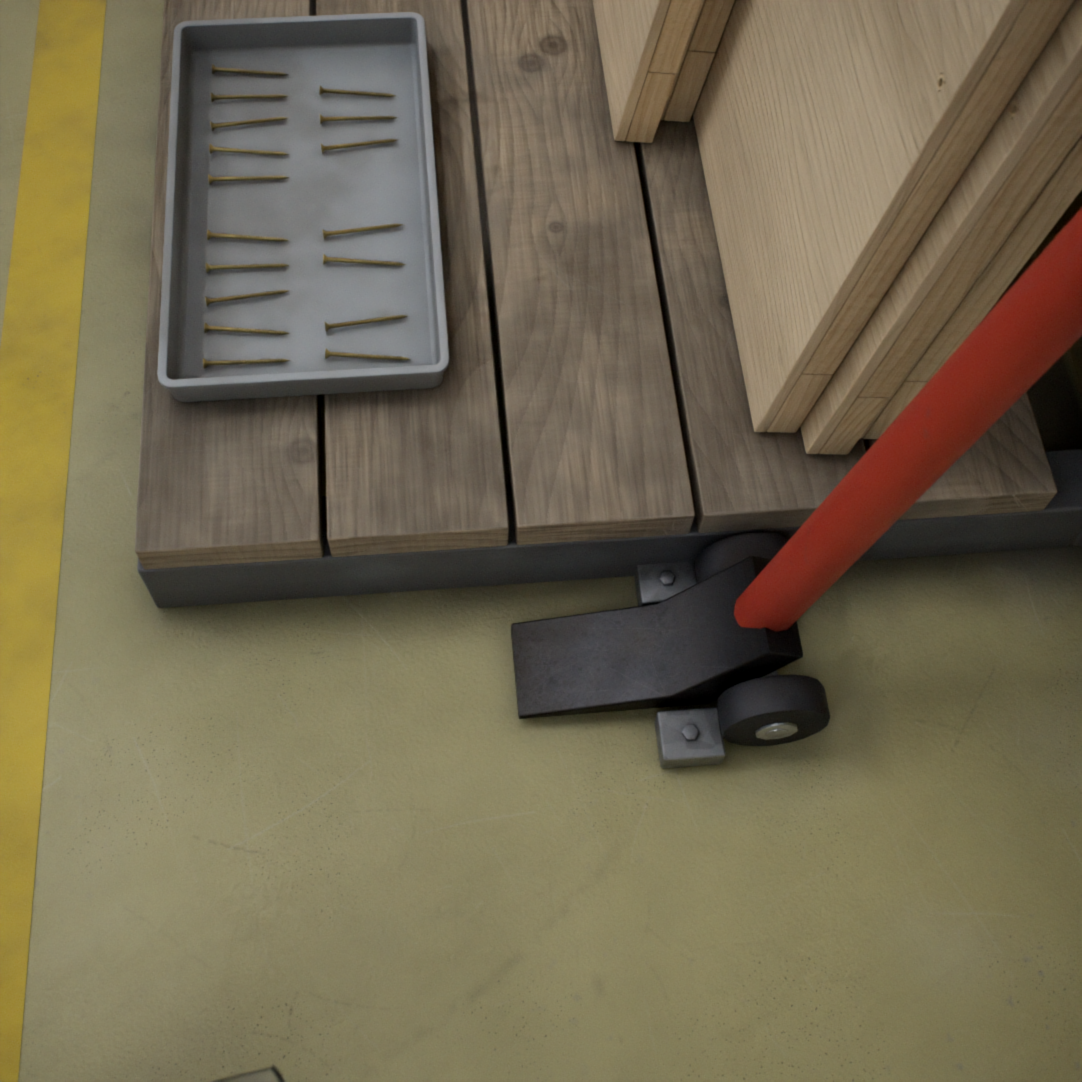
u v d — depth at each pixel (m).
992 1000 0.834
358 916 0.847
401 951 0.838
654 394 0.929
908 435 0.665
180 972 0.829
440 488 0.890
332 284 0.961
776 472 0.903
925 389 0.651
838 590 0.963
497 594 0.954
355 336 0.941
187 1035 0.812
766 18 0.889
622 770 0.897
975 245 0.718
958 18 0.641
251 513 0.877
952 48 0.646
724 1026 0.823
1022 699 0.928
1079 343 1.051
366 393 0.923
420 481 0.892
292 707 0.911
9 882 0.851
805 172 0.824
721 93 0.978
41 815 0.872
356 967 0.833
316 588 0.933
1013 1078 0.814
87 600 0.943
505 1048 0.814
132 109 1.158
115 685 0.914
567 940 0.844
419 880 0.859
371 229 0.980
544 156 1.027
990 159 0.672
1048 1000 0.835
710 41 0.976
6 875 0.853
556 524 0.880
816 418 0.886
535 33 1.088
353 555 0.893
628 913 0.853
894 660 0.939
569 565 0.936
